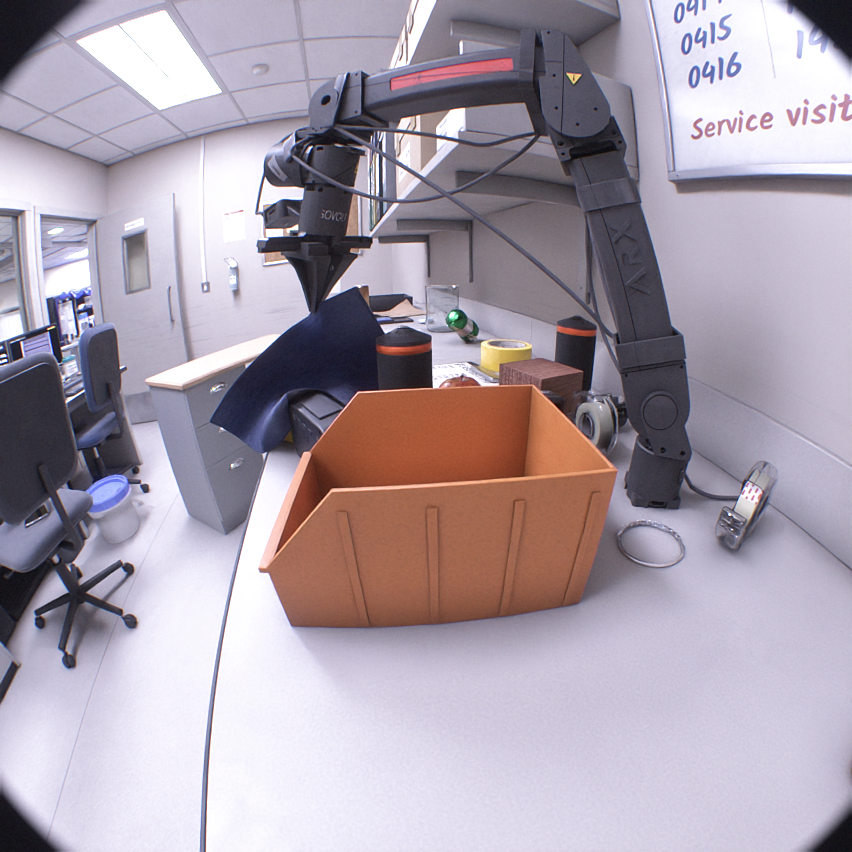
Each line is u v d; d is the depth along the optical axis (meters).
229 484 1.605
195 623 1.130
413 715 0.170
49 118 0.893
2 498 0.564
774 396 0.310
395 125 0.892
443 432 0.336
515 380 0.484
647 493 0.330
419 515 0.192
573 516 0.203
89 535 1.473
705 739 0.125
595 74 0.347
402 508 0.189
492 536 0.203
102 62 0.734
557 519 0.203
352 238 0.429
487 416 0.334
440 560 0.207
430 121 0.617
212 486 1.508
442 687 0.188
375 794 0.125
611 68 0.377
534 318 0.860
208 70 1.256
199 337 3.046
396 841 0.101
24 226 1.198
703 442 0.420
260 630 0.219
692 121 0.287
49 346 1.569
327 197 0.340
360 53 1.498
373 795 0.124
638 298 0.269
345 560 0.201
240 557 0.284
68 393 1.412
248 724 0.153
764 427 0.317
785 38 0.111
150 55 0.878
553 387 0.457
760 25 0.123
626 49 0.325
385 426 0.329
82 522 1.429
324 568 0.203
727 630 0.190
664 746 0.130
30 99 0.649
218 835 0.086
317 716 0.166
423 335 0.424
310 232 0.360
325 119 0.284
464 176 0.521
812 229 0.205
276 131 2.409
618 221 0.249
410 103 0.269
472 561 0.210
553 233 0.724
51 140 1.113
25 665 0.670
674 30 0.222
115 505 1.418
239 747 0.138
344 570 0.205
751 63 0.163
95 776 0.461
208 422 1.456
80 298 6.641
